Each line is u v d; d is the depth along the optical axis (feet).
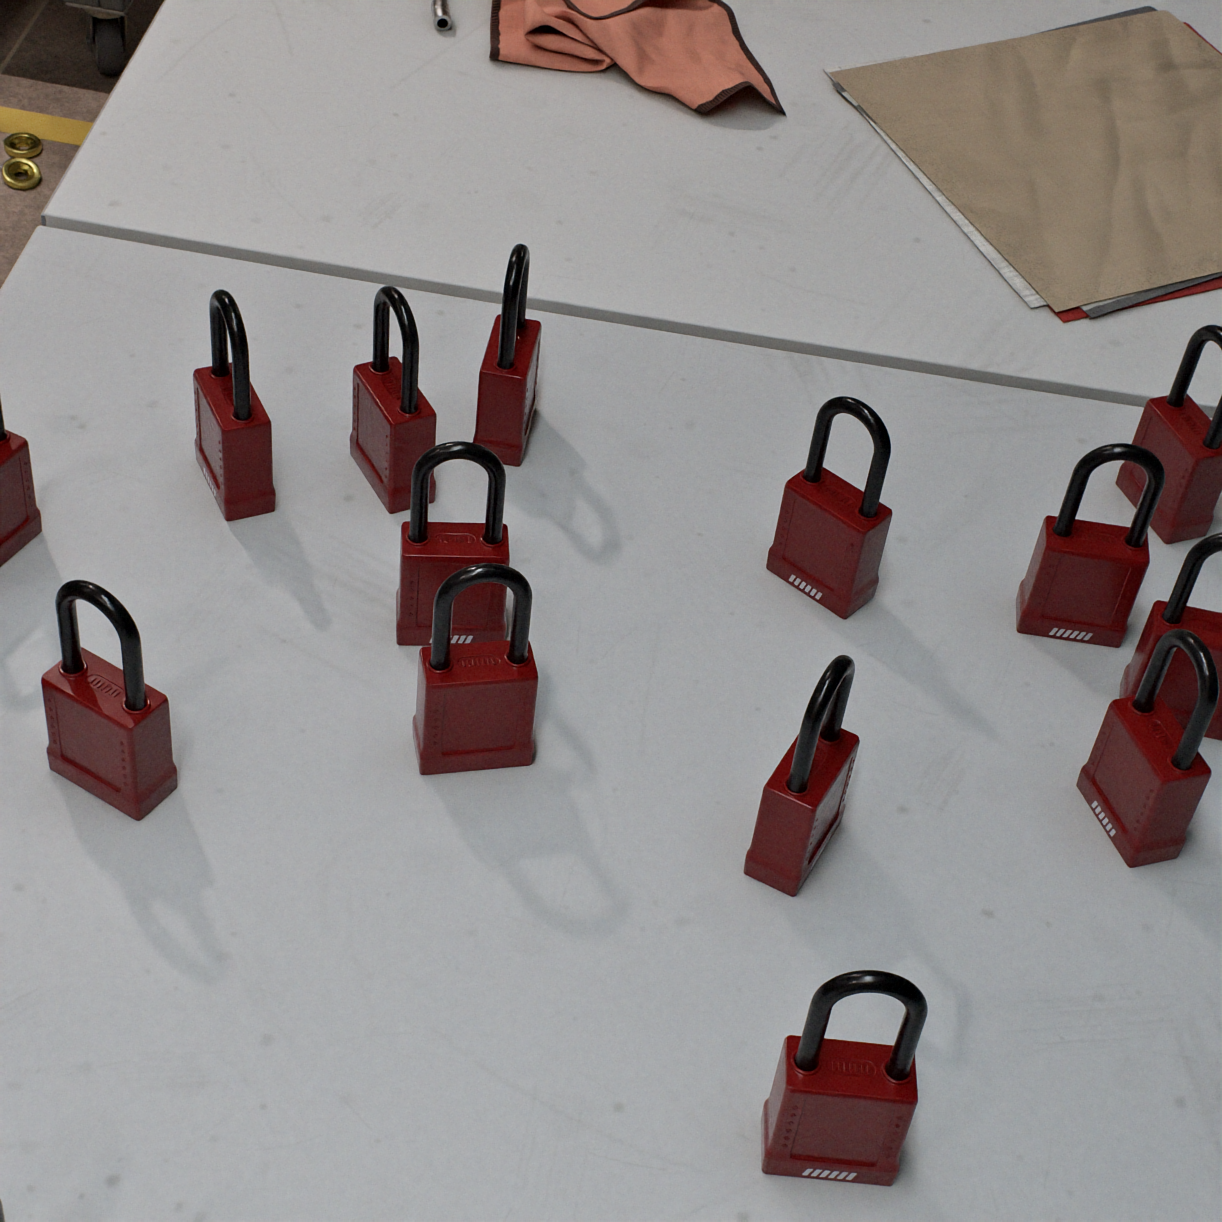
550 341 3.152
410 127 3.513
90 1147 2.156
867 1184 2.212
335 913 2.383
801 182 3.515
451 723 2.484
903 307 3.299
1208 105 3.775
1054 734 2.688
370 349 3.096
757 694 2.686
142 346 3.048
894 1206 2.197
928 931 2.449
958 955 2.429
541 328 2.930
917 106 3.687
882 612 2.814
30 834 2.421
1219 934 2.490
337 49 3.656
